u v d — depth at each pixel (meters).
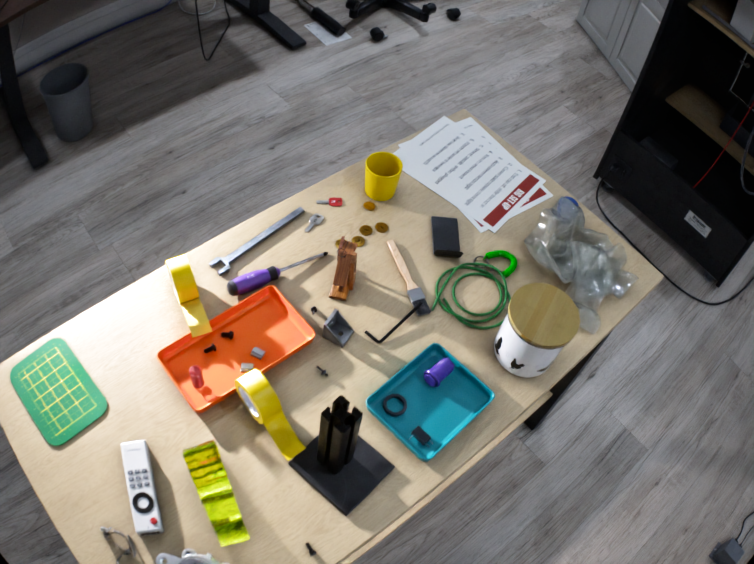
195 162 2.328
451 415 1.037
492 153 1.423
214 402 0.987
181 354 1.048
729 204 2.426
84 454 0.919
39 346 1.020
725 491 1.737
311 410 1.020
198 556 0.771
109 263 2.022
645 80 2.078
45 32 2.560
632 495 1.727
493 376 1.091
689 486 1.749
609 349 2.032
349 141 2.475
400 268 1.198
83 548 0.823
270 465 0.956
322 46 2.840
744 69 2.271
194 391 1.011
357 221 1.264
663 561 1.592
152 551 0.844
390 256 1.221
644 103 2.243
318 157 2.405
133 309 1.090
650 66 2.019
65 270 1.984
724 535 1.635
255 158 2.370
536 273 1.235
